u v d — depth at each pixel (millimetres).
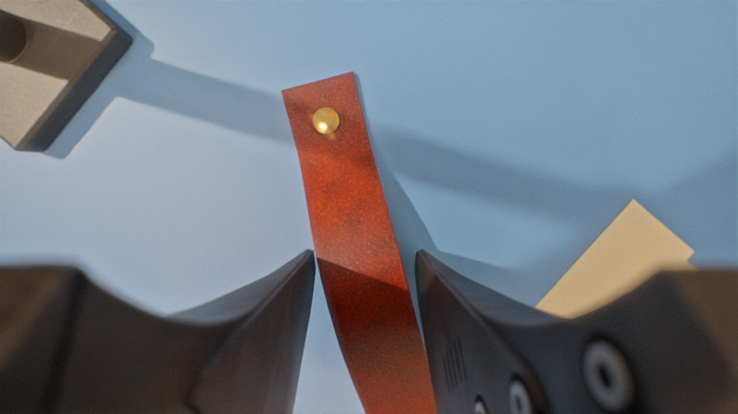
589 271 149
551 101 147
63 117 149
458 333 86
